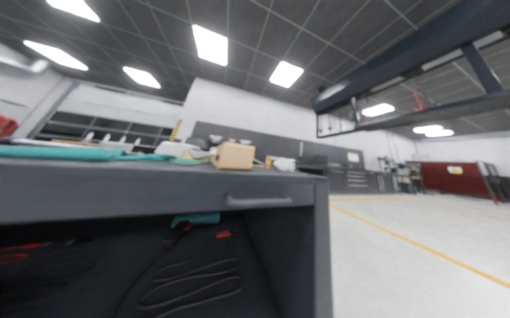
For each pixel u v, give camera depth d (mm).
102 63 2745
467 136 4865
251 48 2015
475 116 3459
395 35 1623
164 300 223
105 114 3473
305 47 1910
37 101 3058
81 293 222
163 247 328
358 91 1817
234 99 3085
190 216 466
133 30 1904
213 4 1480
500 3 870
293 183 203
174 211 135
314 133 3798
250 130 2991
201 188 150
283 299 222
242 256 341
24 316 186
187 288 247
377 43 1746
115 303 212
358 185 2905
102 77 3314
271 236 310
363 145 4568
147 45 2154
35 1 1634
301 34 1724
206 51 2155
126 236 374
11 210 96
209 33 1832
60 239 339
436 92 2636
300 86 2879
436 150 5495
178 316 203
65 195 108
